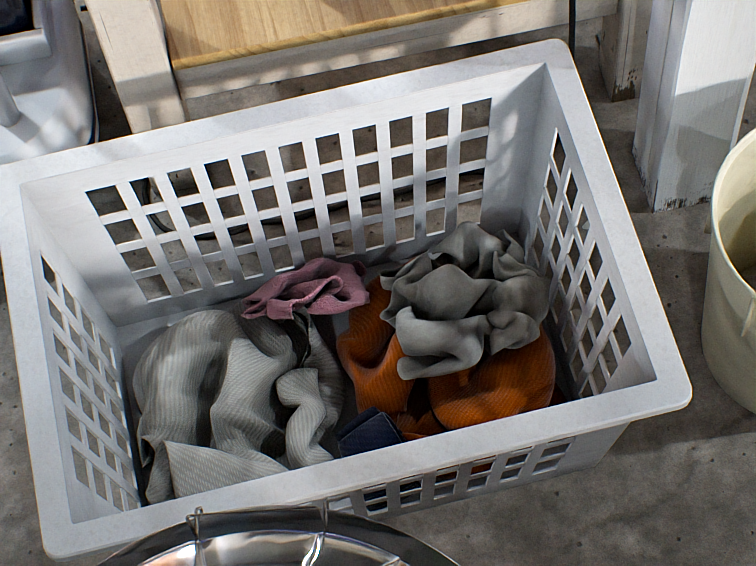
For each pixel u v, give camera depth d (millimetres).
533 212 1726
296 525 1170
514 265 1681
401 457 1401
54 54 1769
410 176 1683
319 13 1668
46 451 1420
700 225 1802
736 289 1499
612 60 1822
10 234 1525
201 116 1902
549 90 1592
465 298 1645
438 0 1669
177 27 1668
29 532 1671
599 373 1724
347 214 1830
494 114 1633
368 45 1702
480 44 1931
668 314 1753
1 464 1708
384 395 1663
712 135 1689
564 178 1594
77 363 1759
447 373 1635
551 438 1409
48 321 1508
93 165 1556
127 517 1388
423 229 1760
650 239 1797
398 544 1159
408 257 1795
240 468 1616
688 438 1685
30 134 1721
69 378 1524
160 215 1841
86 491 1463
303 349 1744
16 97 1744
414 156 1657
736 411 1697
